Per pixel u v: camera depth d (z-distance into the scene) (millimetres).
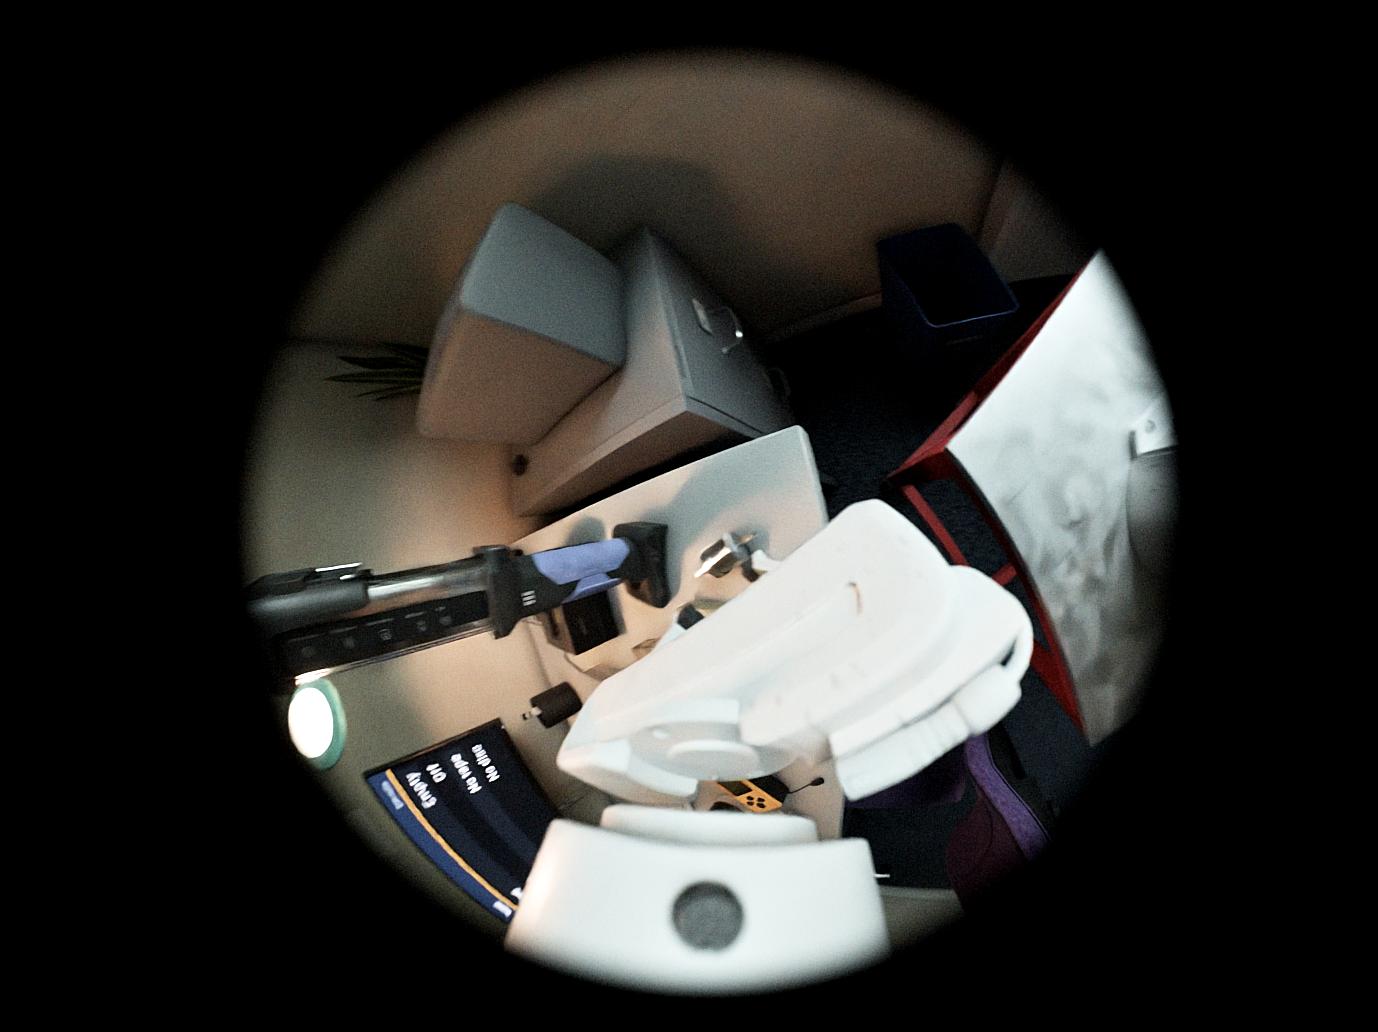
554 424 427
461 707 373
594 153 158
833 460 836
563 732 568
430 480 436
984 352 479
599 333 288
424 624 93
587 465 400
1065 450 96
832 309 684
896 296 437
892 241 345
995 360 461
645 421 324
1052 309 104
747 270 521
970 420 151
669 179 243
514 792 293
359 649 55
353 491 261
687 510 263
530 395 312
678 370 293
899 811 646
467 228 188
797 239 413
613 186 233
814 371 828
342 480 237
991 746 160
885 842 646
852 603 68
